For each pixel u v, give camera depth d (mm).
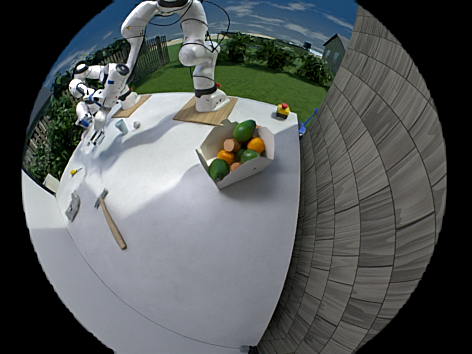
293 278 502
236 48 2917
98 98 244
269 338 243
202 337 191
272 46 2689
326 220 448
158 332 148
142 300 239
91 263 244
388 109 151
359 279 158
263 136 450
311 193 648
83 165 486
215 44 384
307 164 779
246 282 321
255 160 350
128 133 605
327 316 163
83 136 343
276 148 571
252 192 468
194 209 429
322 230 452
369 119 253
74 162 495
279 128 640
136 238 357
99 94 242
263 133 446
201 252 363
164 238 373
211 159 524
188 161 519
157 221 398
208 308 267
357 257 212
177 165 508
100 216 368
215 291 302
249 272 338
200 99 595
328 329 110
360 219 261
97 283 182
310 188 673
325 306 207
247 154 399
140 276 290
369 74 183
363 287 126
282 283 316
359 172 311
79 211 348
